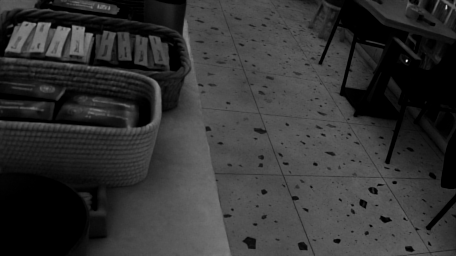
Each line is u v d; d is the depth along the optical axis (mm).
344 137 2518
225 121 2140
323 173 2133
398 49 2782
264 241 1610
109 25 559
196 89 622
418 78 2604
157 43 556
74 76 413
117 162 387
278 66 2951
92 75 421
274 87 2667
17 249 283
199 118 567
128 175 410
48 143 338
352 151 2425
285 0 4406
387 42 2784
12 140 321
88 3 593
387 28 3291
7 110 331
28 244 287
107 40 509
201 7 3288
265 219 1706
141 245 373
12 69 375
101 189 363
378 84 2920
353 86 3212
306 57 3305
